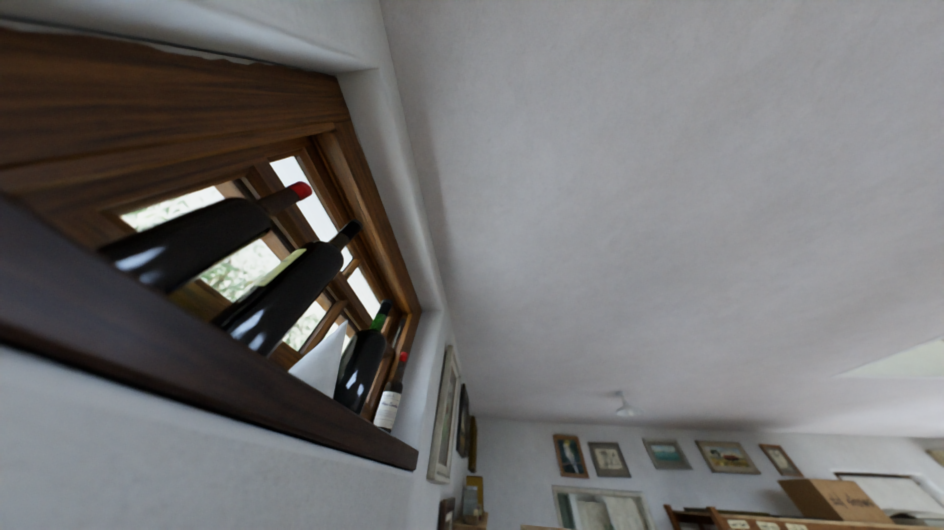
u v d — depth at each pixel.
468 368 1.901
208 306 0.279
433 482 0.857
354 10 0.391
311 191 0.337
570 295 1.153
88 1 0.148
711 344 1.399
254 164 0.341
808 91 0.546
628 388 2.000
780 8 0.459
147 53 0.216
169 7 0.168
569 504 4.269
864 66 0.509
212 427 0.176
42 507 0.105
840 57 0.502
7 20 0.148
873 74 0.517
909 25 0.461
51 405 0.108
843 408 2.050
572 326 1.353
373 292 0.832
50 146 0.165
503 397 2.401
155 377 0.142
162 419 0.148
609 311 1.227
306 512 0.263
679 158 0.673
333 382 0.338
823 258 0.892
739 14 0.469
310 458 0.272
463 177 0.756
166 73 0.230
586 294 1.140
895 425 2.320
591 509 3.852
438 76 0.576
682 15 0.476
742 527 1.735
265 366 0.215
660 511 2.322
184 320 0.157
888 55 0.493
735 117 0.593
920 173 0.655
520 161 0.709
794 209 0.758
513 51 0.534
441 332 1.084
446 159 0.719
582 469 2.631
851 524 1.695
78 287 0.115
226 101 0.286
